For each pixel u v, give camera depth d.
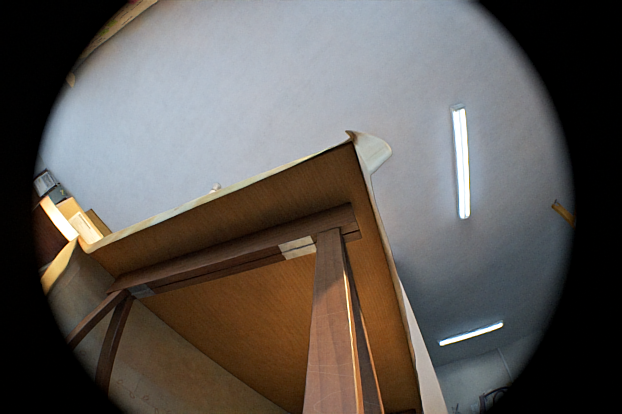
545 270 3.074
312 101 1.932
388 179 2.308
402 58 1.738
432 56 1.718
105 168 2.251
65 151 2.133
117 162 2.218
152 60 1.737
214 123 2.030
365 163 0.352
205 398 0.817
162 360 0.719
